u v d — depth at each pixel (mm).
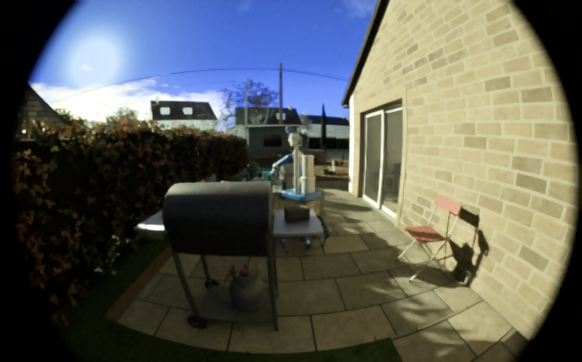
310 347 1023
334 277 1812
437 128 1860
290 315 1334
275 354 964
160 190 2837
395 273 1760
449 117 1634
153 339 889
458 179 1591
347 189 5553
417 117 2222
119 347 693
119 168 1882
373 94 3451
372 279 1719
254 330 1166
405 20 1920
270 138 8177
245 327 1187
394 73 2588
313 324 1233
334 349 990
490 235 1130
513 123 852
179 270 1016
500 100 935
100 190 1555
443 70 1556
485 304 981
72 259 946
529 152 734
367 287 1611
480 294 1098
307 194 2136
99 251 1407
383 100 3086
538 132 621
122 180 1936
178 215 942
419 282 1547
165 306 1254
